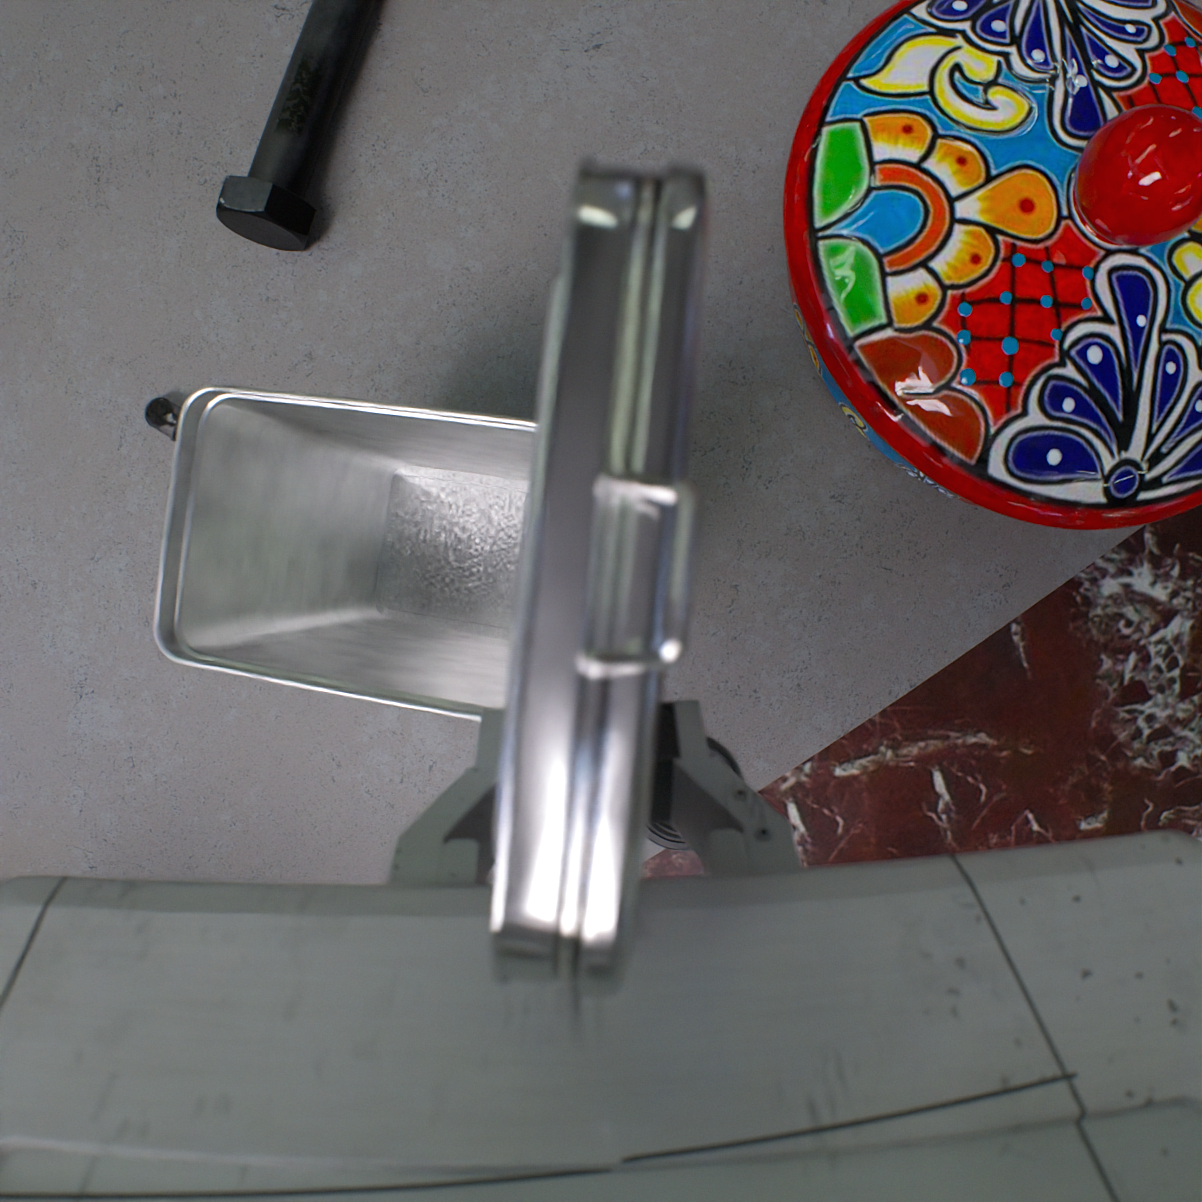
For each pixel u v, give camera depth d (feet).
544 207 1.231
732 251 1.213
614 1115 0.260
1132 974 0.289
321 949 0.315
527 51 1.222
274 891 0.342
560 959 0.213
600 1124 0.257
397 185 1.246
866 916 0.322
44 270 1.299
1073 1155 0.243
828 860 1.246
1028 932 0.309
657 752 0.450
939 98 0.891
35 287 1.302
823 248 0.947
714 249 1.215
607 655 0.195
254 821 1.310
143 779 1.323
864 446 1.212
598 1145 0.251
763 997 0.295
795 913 0.326
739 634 1.238
